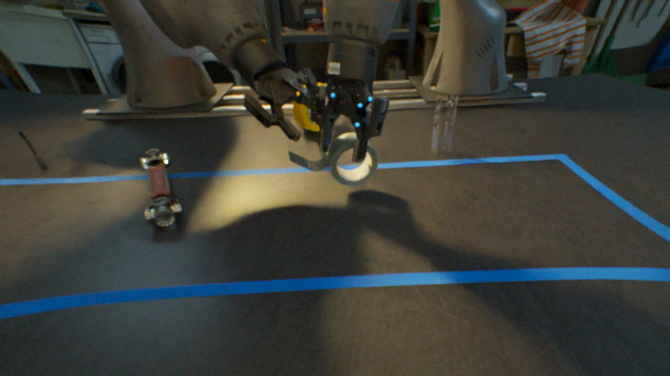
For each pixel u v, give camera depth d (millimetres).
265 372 355
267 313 415
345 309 416
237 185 676
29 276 492
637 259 477
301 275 465
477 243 509
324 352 370
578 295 426
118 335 401
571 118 908
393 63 2336
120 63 3055
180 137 892
